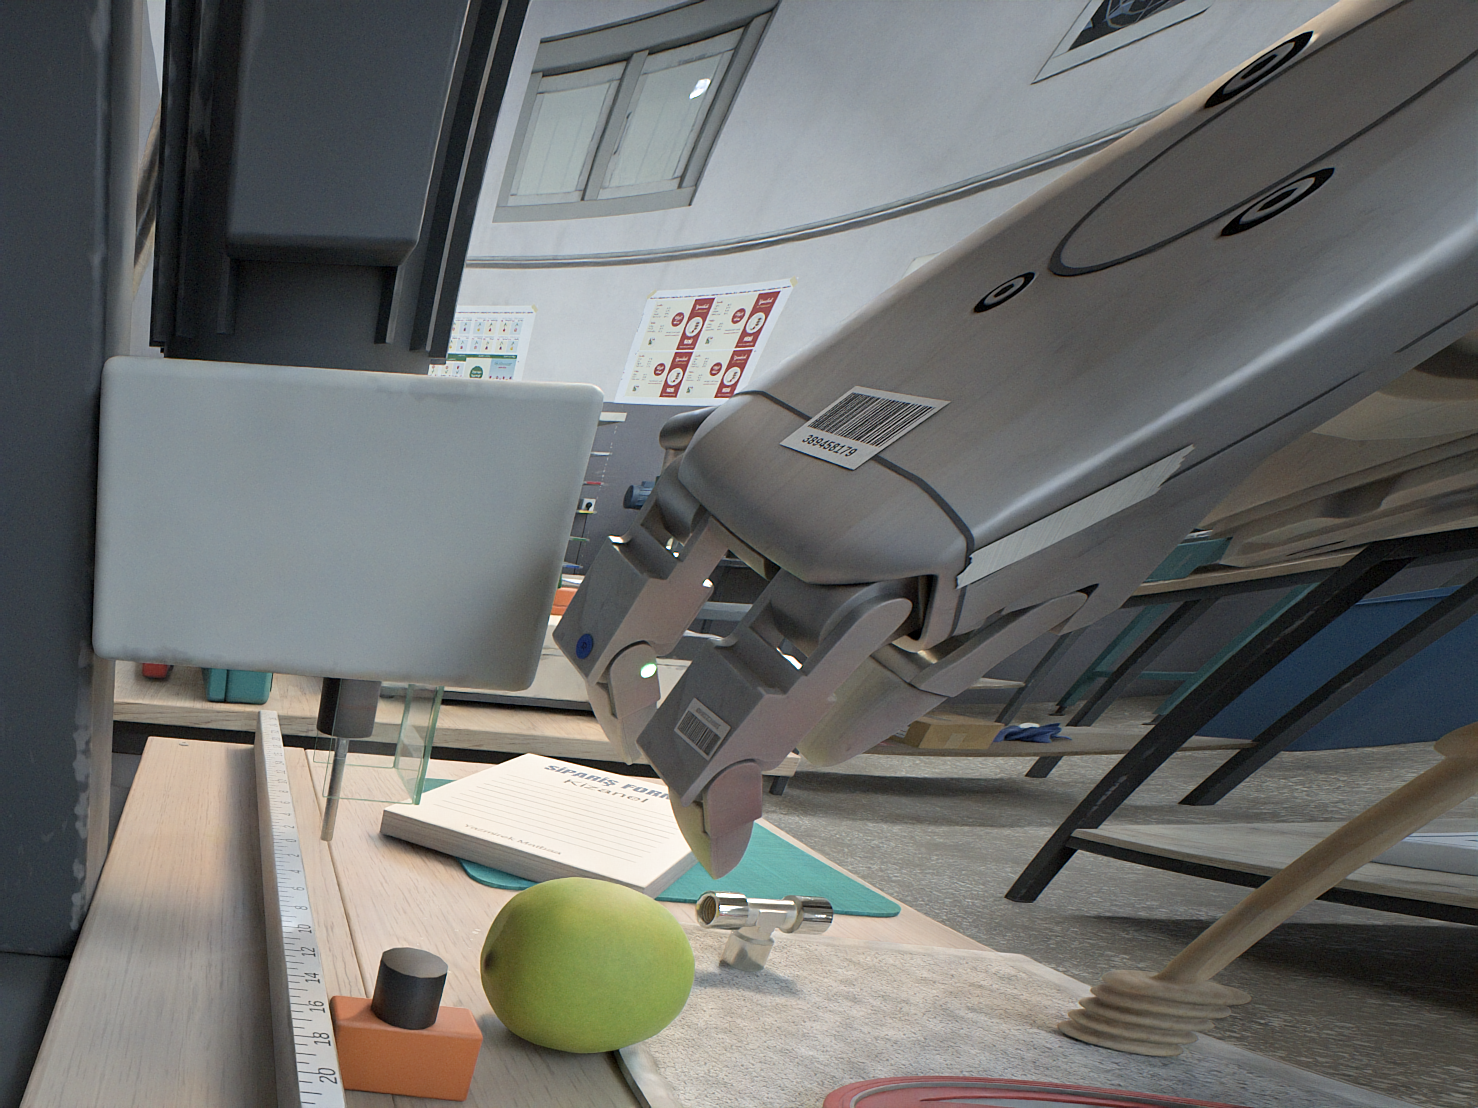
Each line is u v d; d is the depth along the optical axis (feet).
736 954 1.332
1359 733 15.313
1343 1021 7.917
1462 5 0.662
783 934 1.469
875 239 17.347
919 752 12.977
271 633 1.113
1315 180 0.646
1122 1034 1.191
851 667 0.724
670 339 17.863
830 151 16.960
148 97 4.931
